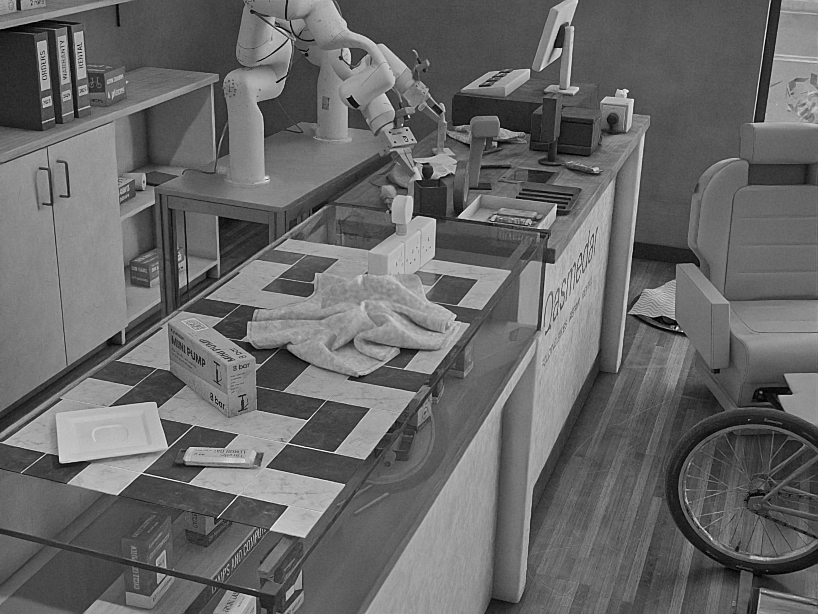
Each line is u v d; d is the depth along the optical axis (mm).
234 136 3130
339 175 3307
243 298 2235
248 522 1515
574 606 2993
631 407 4049
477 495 2668
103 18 4556
